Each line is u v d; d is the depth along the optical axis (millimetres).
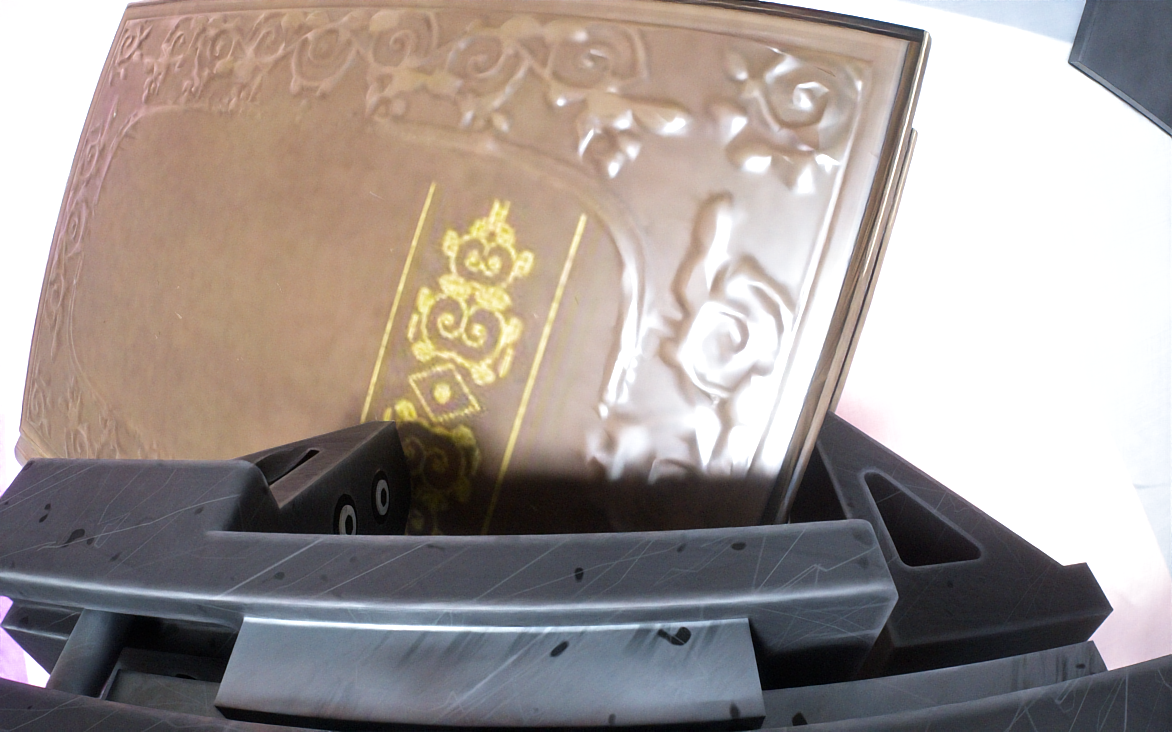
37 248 322
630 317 98
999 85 291
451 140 113
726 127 93
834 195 87
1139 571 387
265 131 134
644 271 97
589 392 100
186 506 54
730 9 94
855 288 86
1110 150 298
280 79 133
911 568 76
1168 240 312
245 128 137
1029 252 318
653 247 97
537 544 51
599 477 99
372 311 118
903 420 350
